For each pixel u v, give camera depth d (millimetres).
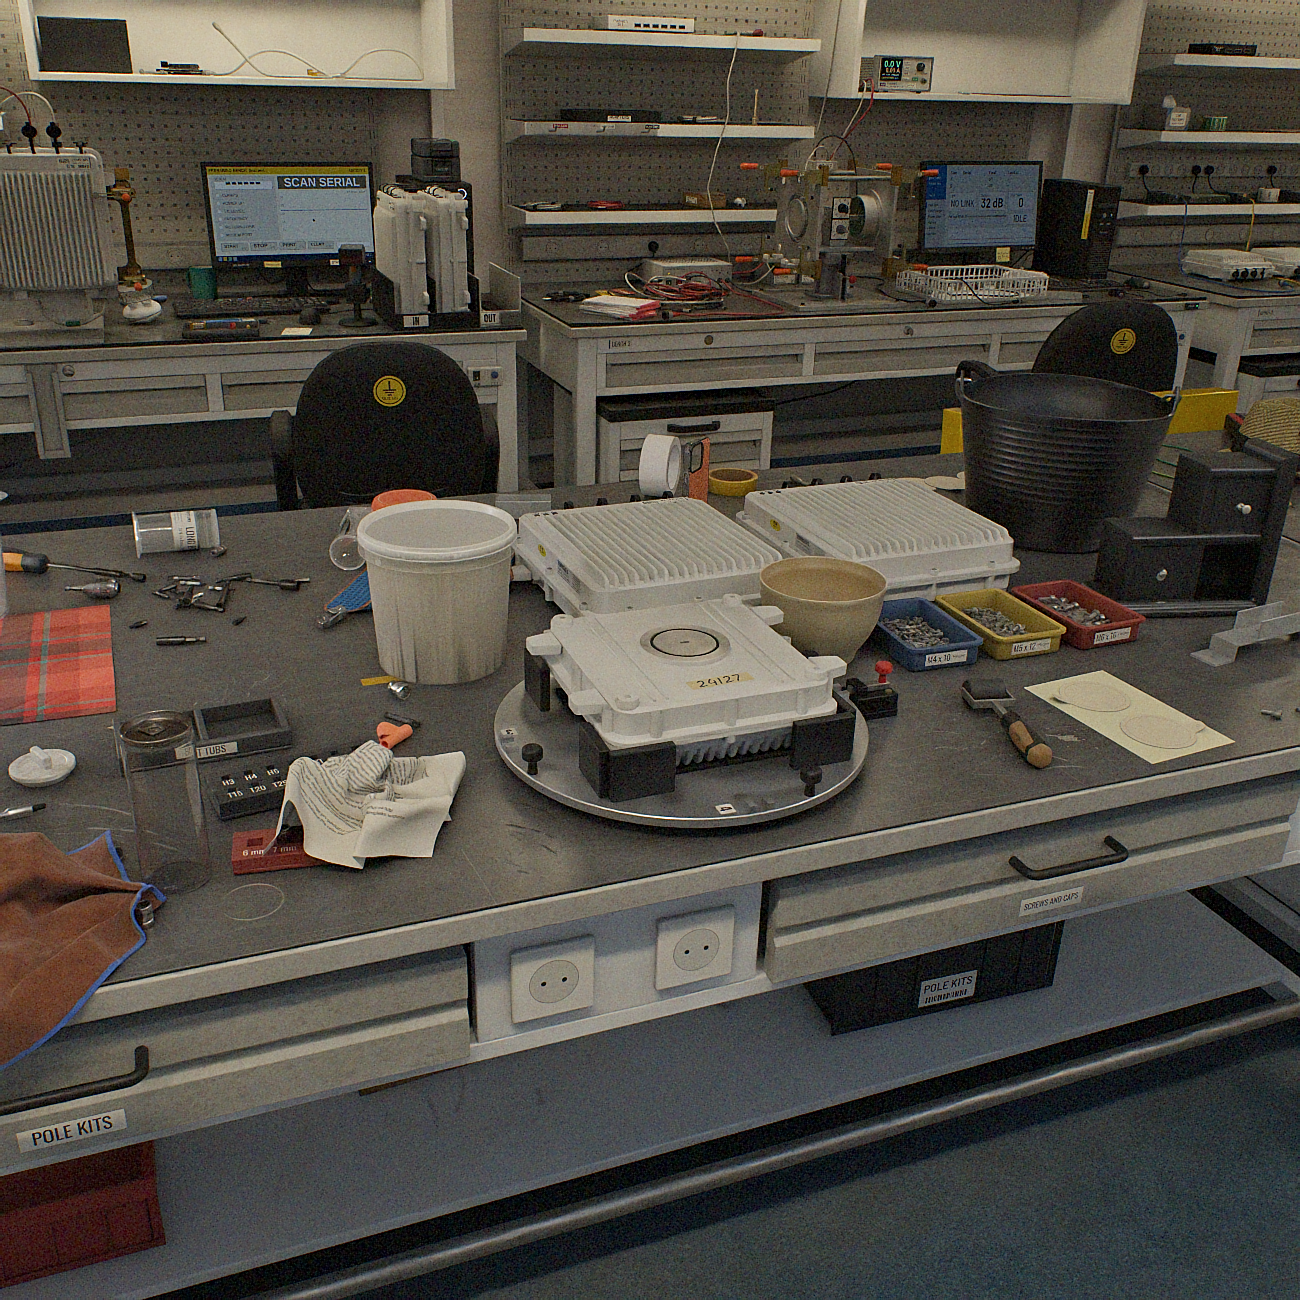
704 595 1694
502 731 1397
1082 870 1391
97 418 3422
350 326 3659
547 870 1208
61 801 1296
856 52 4276
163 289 4087
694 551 1739
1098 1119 2093
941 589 1834
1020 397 2229
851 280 4140
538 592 1847
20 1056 1027
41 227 3266
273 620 1729
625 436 3901
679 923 1272
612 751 1252
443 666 1552
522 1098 1844
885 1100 2119
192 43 3867
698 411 3953
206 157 3984
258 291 4179
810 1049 1952
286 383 3580
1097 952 2189
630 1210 1717
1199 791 1499
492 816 1292
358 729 1453
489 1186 1697
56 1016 1029
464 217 3578
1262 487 1779
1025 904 1437
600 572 1648
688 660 1351
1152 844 1477
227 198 3816
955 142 4886
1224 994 2116
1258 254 5085
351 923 1125
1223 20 5100
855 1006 1963
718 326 3942
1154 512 2270
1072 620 1754
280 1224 1633
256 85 3957
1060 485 1990
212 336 3455
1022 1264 1833
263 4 3894
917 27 4671
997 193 4796
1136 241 5305
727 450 4052
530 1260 1817
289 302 3862
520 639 1693
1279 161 5467
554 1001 1253
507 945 1217
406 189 3538
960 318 4244
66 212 3262
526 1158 1742
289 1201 1666
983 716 1524
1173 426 3088
